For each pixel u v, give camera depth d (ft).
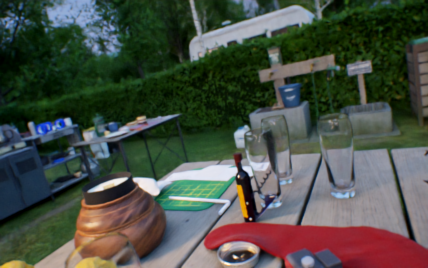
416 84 9.397
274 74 12.663
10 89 35.840
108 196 1.434
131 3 54.964
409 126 9.905
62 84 37.277
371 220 1.318
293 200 1.679
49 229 8.337
